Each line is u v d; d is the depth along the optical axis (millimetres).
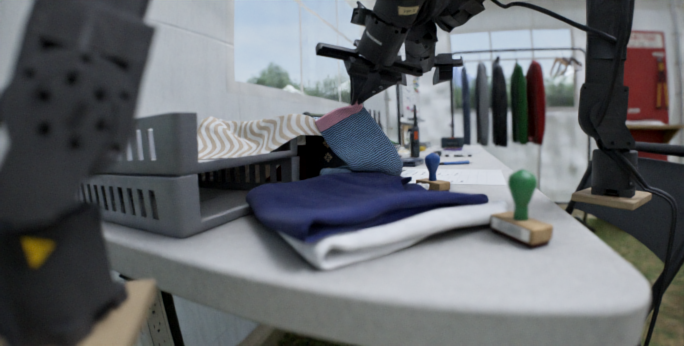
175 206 279
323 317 193
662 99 1963
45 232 96
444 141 1631
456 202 287
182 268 239
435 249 246
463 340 161
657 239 393
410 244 253
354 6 2162
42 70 94
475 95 2628
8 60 367
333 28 1791
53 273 97
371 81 451
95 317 114
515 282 176
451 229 294
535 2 2432
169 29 720
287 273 213
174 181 276
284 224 236
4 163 80
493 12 2585
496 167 752
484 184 522
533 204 363
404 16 354
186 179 287
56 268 99
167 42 719
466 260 219
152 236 293
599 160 332
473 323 158
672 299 1022
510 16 2534
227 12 929
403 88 2069
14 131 82
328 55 406
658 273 1274
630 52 2028
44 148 91
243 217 372
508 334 151
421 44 475
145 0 129
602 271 170
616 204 302
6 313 74
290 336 1174
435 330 166
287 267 223
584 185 702
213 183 584
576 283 162
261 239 289
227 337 914
